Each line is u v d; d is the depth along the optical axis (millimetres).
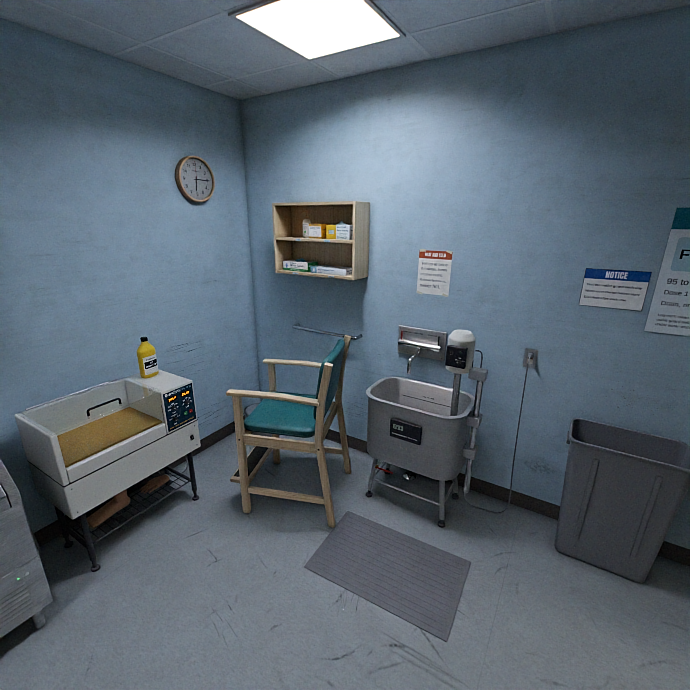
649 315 1945
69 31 1863
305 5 1608
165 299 2671
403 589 1992
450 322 2507
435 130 2246
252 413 2459
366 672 1632
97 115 2127
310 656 1691
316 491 2717
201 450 3177
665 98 1712
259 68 2306
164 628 1803
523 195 2099
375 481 2825
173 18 1736
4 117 1803
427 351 2635
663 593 1987
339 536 2323
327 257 2863
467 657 1691
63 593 1968
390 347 2794
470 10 1655
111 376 2442
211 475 2880
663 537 1909
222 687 1577
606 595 1975
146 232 2475
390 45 1992
